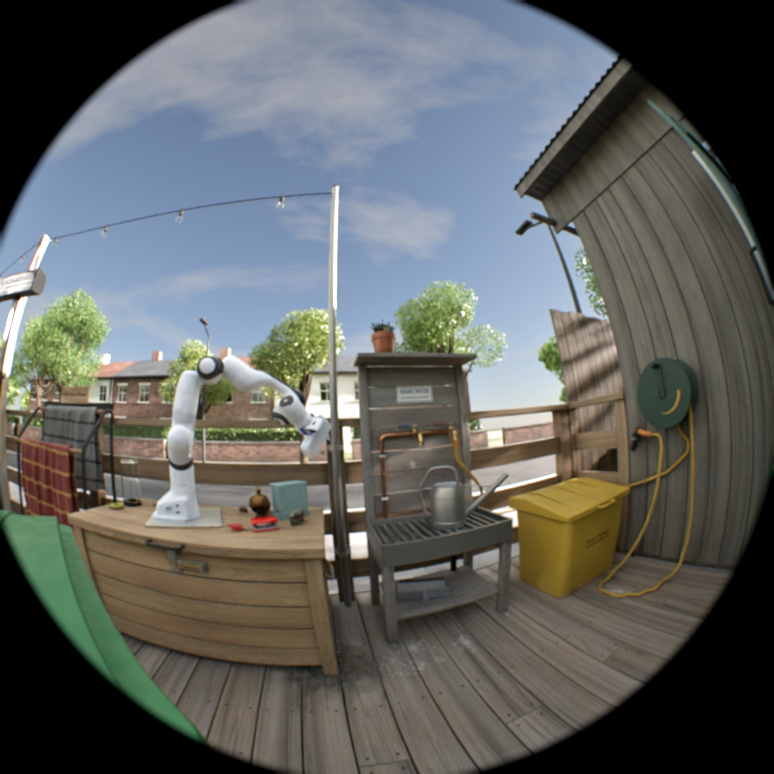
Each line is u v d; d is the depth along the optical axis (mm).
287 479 1399
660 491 975
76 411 1035
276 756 221
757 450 391
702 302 730
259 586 731
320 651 692
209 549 702
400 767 218
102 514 709
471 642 817
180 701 323
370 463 1404
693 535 669
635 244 1098
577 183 1403
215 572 709
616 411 1376
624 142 872
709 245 600
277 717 399
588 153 1198
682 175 595
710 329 703
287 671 659
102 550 599
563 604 897
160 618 594
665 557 809
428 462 1477
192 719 263
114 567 597
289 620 718
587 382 2031
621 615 618
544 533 1146
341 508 1334
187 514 900
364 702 520
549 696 379
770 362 340
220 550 710
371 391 1497
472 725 356
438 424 1469
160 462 1259
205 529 846
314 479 1428
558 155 1354
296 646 693
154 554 666
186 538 720
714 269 610
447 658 738
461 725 367
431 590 1075
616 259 1271
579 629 669
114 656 66
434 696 529
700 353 780
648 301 1092
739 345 530
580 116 932
